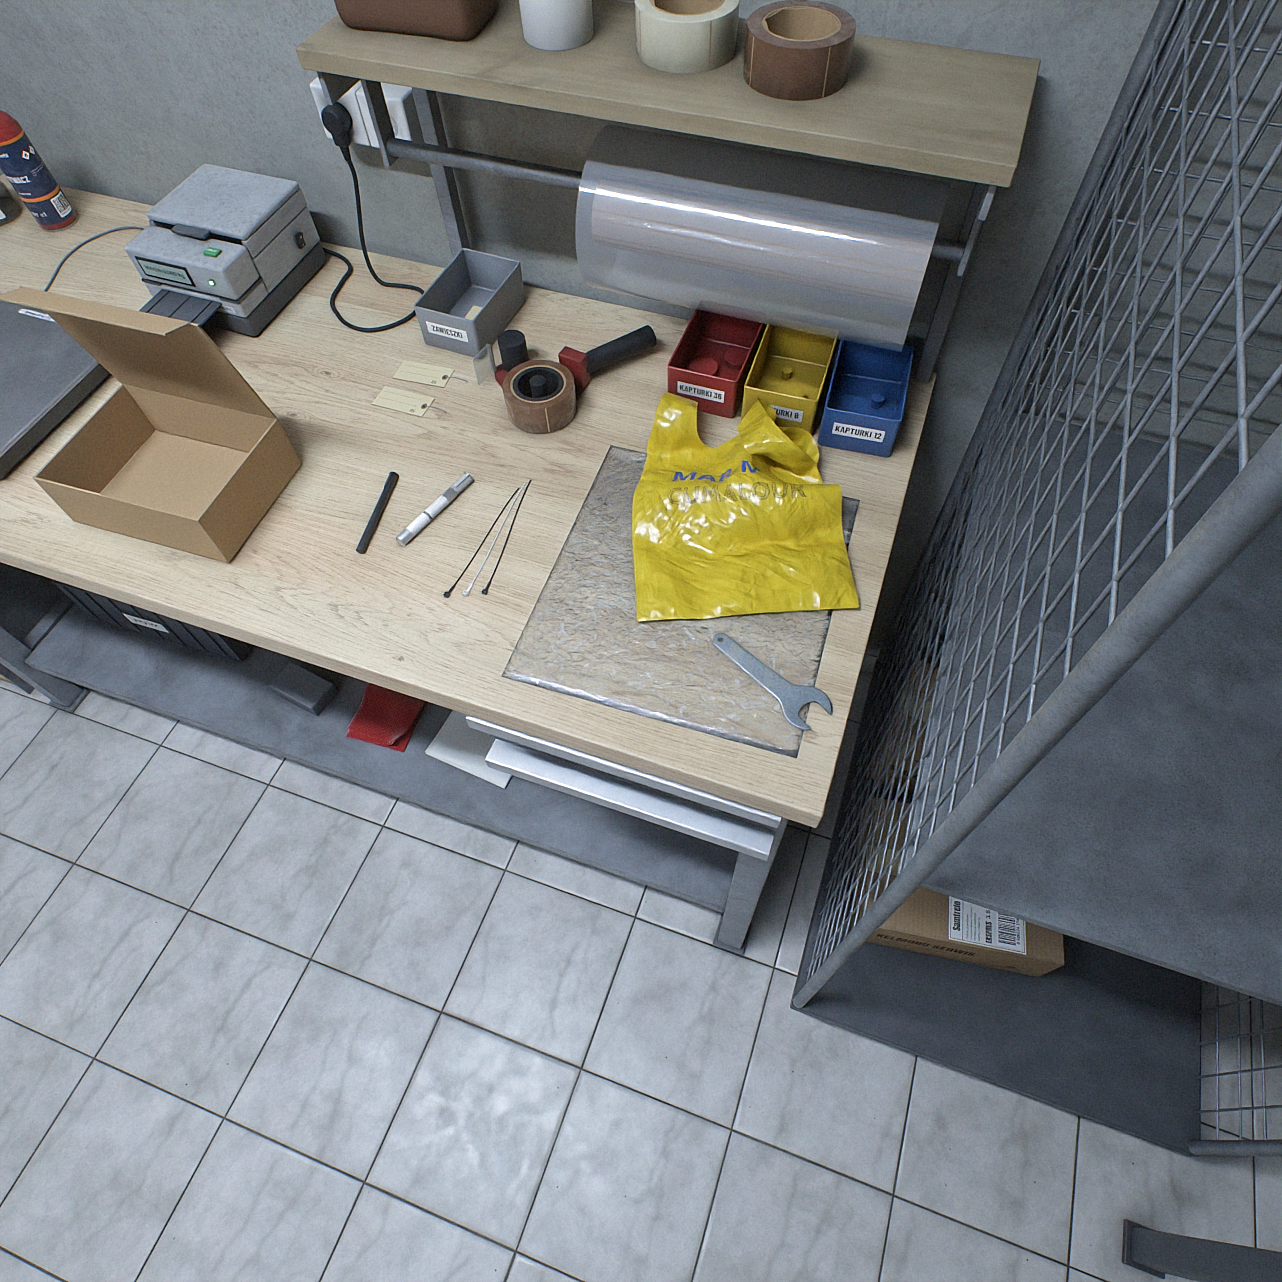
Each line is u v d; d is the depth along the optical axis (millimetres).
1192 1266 1225
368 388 1245
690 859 1566
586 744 940
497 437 1186
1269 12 486
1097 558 1056
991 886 838
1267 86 857
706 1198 1449
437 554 1075
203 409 1118
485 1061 1568
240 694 1770
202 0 1177
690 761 916
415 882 1751
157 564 1073
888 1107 1518
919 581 1564
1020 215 1041
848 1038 1580
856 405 1204
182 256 1219
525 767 1099
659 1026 1596
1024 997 1461
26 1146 1506
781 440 1080
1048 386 1150
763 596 1012
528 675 977
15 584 1892
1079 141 954
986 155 784
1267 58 463
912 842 863
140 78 1321
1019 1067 1403
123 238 1461
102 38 1284
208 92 1299
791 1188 1455
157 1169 1484
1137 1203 1436
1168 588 370
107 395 1245
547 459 1162
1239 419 359
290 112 1278
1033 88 851
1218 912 821
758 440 1087
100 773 1894
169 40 1247
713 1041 1581
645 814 1064
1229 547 338
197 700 1763
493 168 1062
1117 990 1465
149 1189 1468
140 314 925
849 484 1129
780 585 1020
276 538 1093
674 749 924
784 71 824
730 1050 1572
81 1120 1526
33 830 1824
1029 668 972
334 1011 1619
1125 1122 1359
